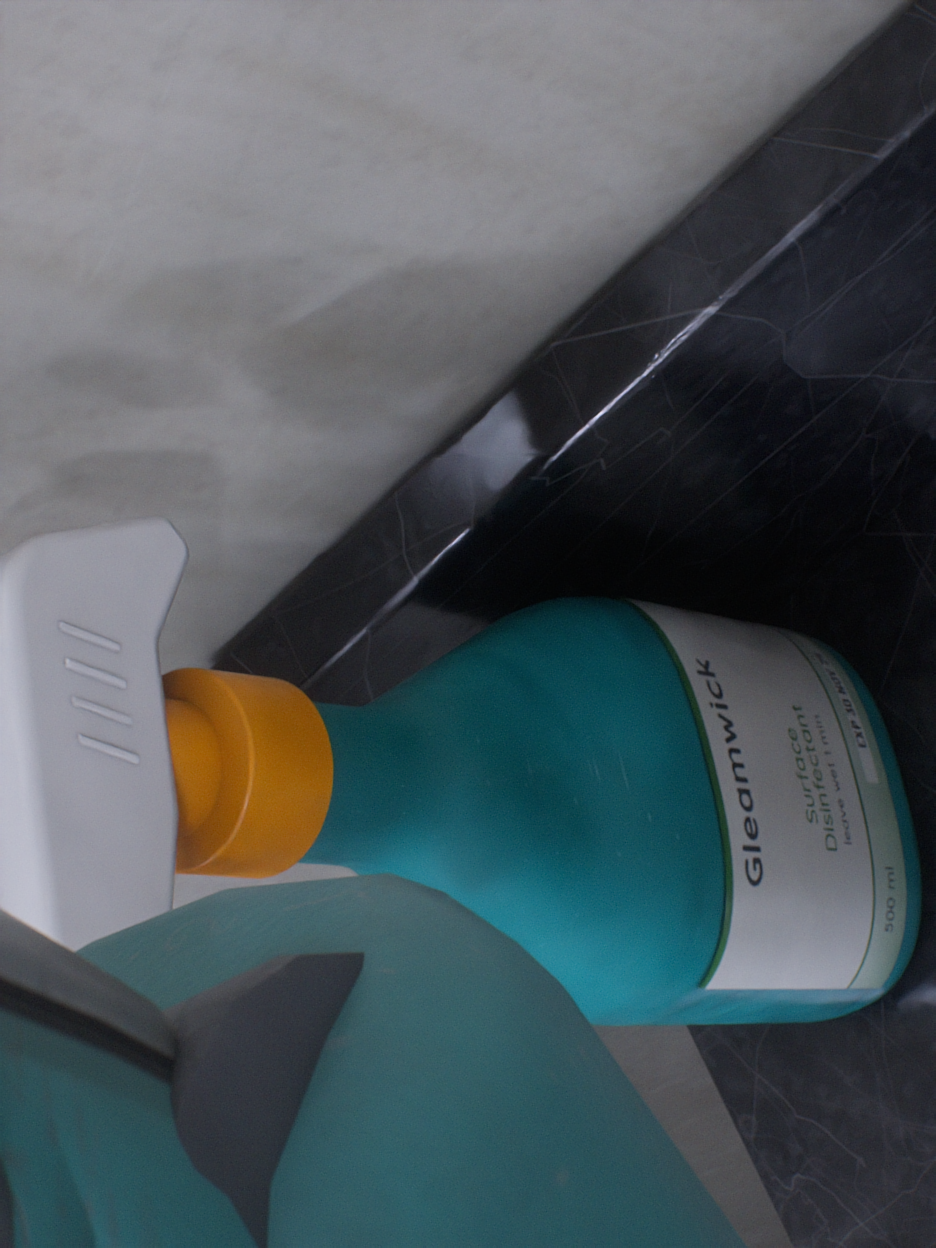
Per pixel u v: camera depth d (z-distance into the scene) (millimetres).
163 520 417
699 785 477
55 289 411
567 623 482
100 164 390
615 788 465
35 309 413
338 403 470
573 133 431
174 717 404
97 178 393
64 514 465
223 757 408
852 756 521
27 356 422
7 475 448
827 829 504
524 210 444
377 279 444
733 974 481
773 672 514
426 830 440
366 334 456
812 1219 539
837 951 504
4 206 389
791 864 492
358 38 390
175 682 417
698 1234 51
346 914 52
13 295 408
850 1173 535
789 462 509
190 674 416
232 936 55
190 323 433
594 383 468
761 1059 553
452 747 444
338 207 423
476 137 422
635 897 462
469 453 485
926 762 535
